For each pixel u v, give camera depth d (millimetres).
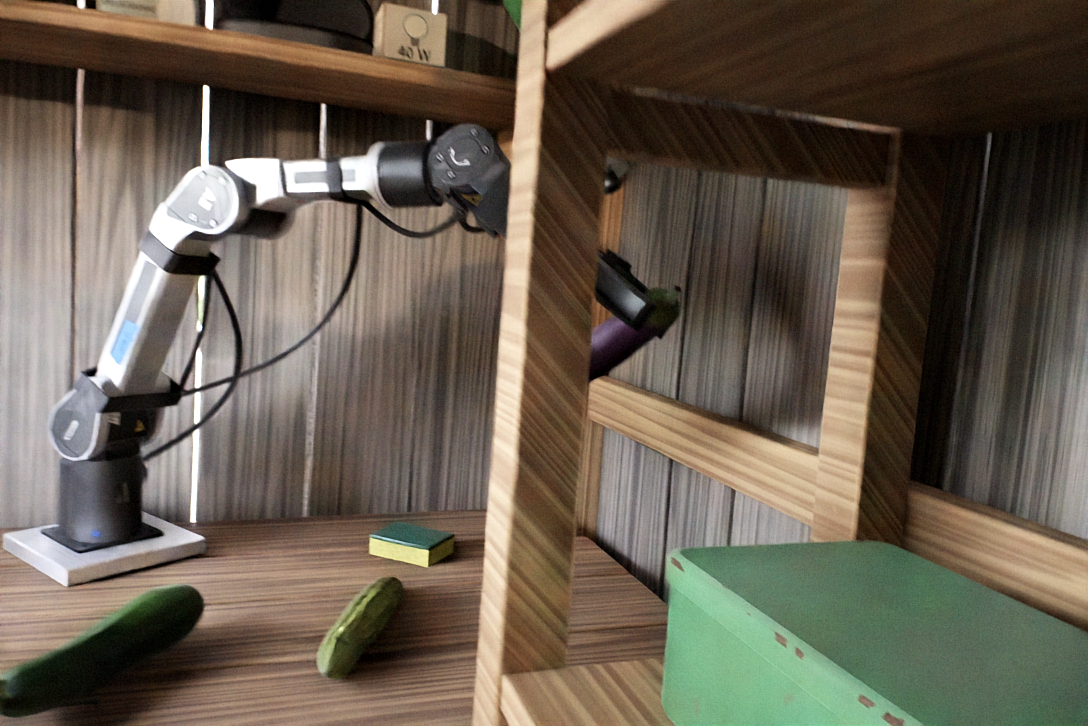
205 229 767
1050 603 483
